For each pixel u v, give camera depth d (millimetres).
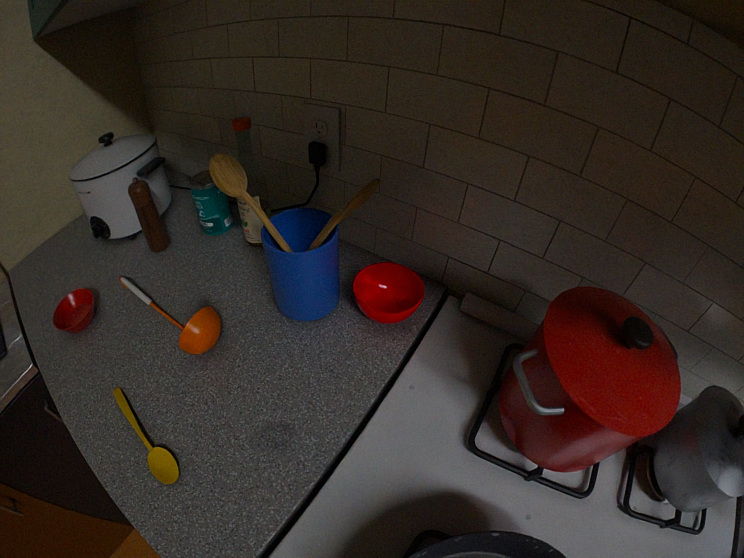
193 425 394
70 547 496
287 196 712
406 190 543
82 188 535
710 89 201
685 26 177
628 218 362
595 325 309
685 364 410
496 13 298
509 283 543
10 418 355
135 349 466
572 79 303
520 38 305
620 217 369
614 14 223
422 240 591
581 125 332
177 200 791
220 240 678
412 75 410
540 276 500
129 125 782
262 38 478
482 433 425
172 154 881
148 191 557
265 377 463
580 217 405
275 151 644
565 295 356
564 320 322
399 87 432
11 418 358
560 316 328
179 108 724
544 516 332
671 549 249
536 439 327
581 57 280
